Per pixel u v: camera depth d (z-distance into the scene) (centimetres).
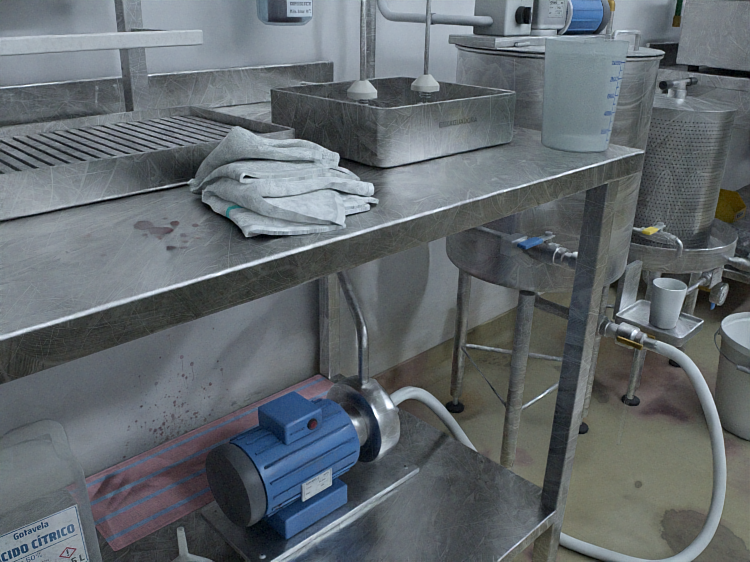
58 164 70.5
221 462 108.2
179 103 121.2
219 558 111.1
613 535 145.0
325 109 88.3
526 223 133.9
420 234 68.5
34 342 43.8
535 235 134.3
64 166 65.1
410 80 112.9
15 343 42.9
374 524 119.4
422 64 164.1
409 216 66.8
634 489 159.0
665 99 175.4
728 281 280.3
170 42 87.9
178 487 126.8
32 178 63.3
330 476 116.7
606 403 193.3
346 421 119.6
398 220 65.7
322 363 165.3
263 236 60.3
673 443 175.9
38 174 63.6
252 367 154.4
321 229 61.6
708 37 216.5
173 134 86.1
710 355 220.6
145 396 136.3
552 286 137.8
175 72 119.0
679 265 173.3
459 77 138.5
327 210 62.3
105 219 64.0
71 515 98.8
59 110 106.8
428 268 189.6
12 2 98.7
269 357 157.2
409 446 140.6
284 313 156.5
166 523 118.0
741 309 254.6
